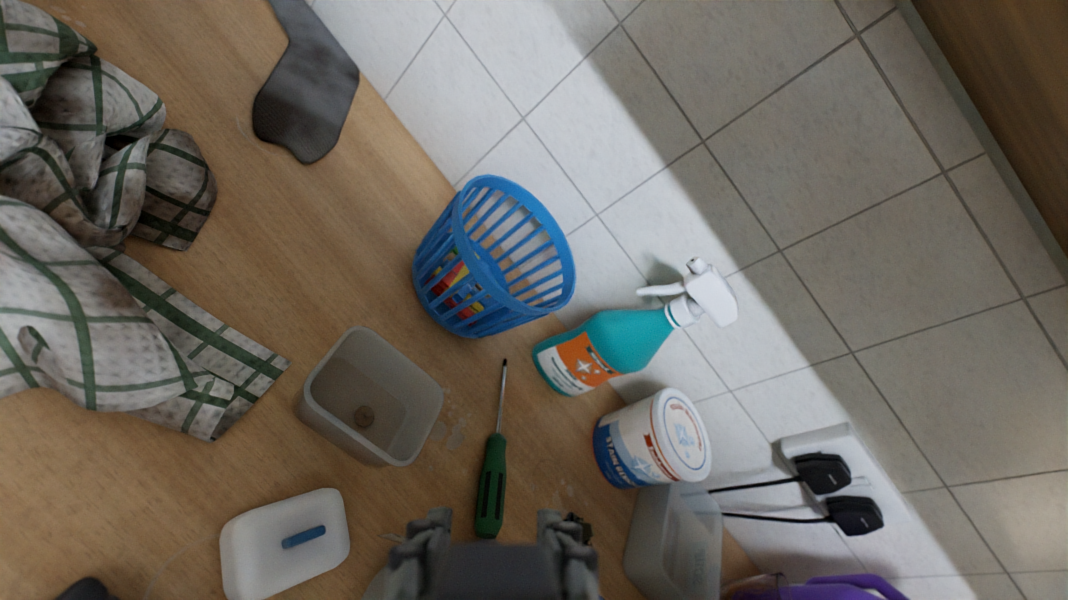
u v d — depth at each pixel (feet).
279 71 1.688
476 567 0.399
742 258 1.726
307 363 1.299
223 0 1.687
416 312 1.646
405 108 2.034
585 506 1.784
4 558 0.792
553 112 1.768
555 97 1.739
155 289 1.094
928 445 1.758
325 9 1.973
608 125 1.706
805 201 1.552
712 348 1.950
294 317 1.333
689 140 1.614
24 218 0.816
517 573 0.390
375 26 1.912
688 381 2.076
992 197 1.347
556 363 1.874
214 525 1.002
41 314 0.819
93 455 0.923
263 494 1.089
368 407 1.347
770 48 1.402
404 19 1.846
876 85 1.339
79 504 0.880
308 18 1.882
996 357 1.530
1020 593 1.881
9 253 0.770
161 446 1.001
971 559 1.901
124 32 1.371
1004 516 1.763
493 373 1.768
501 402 1.688
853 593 1.844
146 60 1.378
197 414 0.972
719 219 1.695
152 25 1.444
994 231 1.381
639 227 1.837
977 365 1.564
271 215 1.429
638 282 1.951
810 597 1.915
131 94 1.085
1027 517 1.728
